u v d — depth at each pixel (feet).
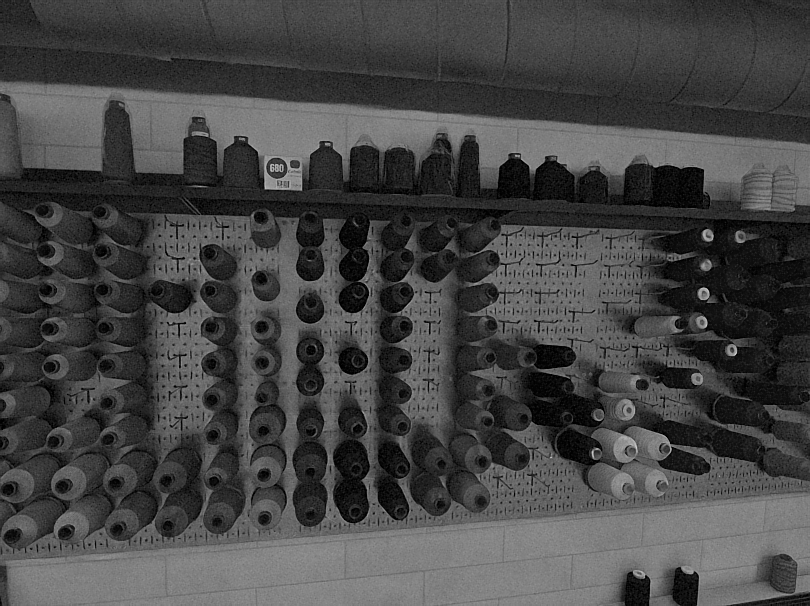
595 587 4.936
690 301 4.375
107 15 2.725
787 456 4.912
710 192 4.768
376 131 4.107
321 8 2.854
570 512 4.715
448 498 4.025
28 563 3.898
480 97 4.252
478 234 3.839
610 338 4.626
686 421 4.873
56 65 3.619
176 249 3.832
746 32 3.355
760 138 4.822
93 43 2.886
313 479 3.763
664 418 4.821
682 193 4.114
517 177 3.754
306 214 3.448
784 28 3.416
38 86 3.610
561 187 3.830
